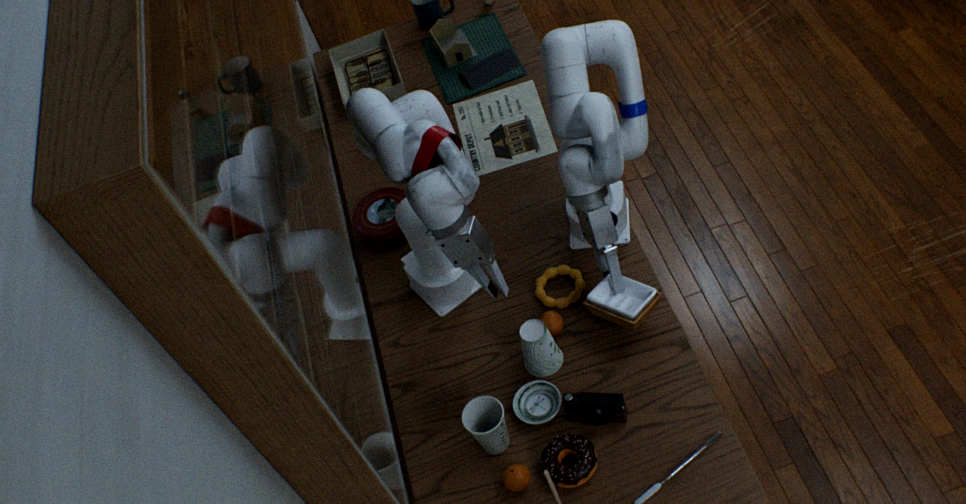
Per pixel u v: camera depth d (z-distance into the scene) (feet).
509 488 5.738
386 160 5.376
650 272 6.592
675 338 6.221
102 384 2.485
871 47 10.911
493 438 5.801
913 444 7.979
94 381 2.448
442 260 6.545
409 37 8.876
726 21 11.753
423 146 5.337
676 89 11.224
